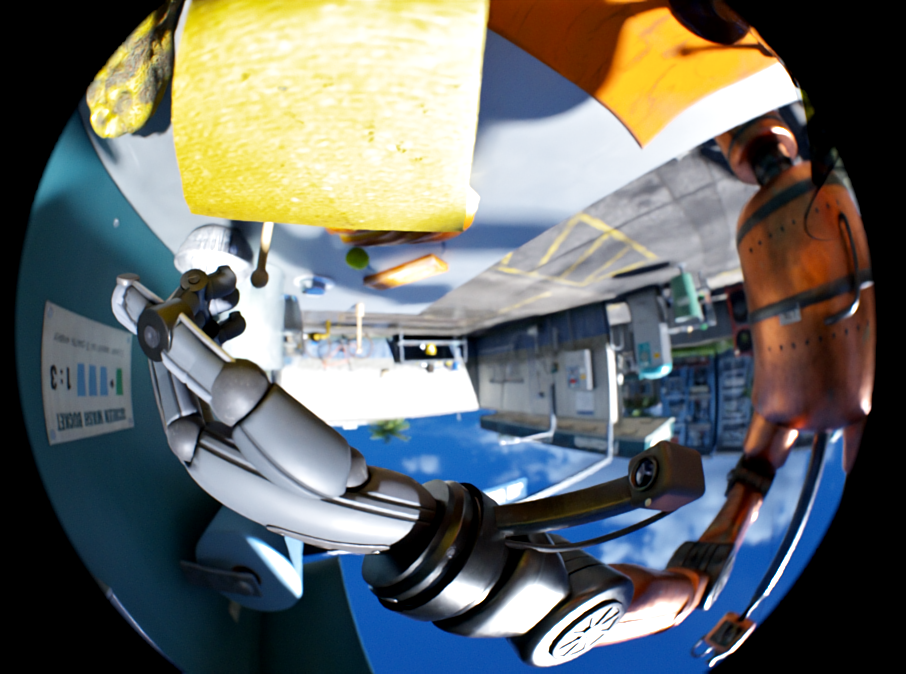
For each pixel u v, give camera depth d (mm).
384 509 66
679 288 2360
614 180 194
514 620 57
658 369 3499
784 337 146
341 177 61
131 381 142
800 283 106
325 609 299
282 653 141
